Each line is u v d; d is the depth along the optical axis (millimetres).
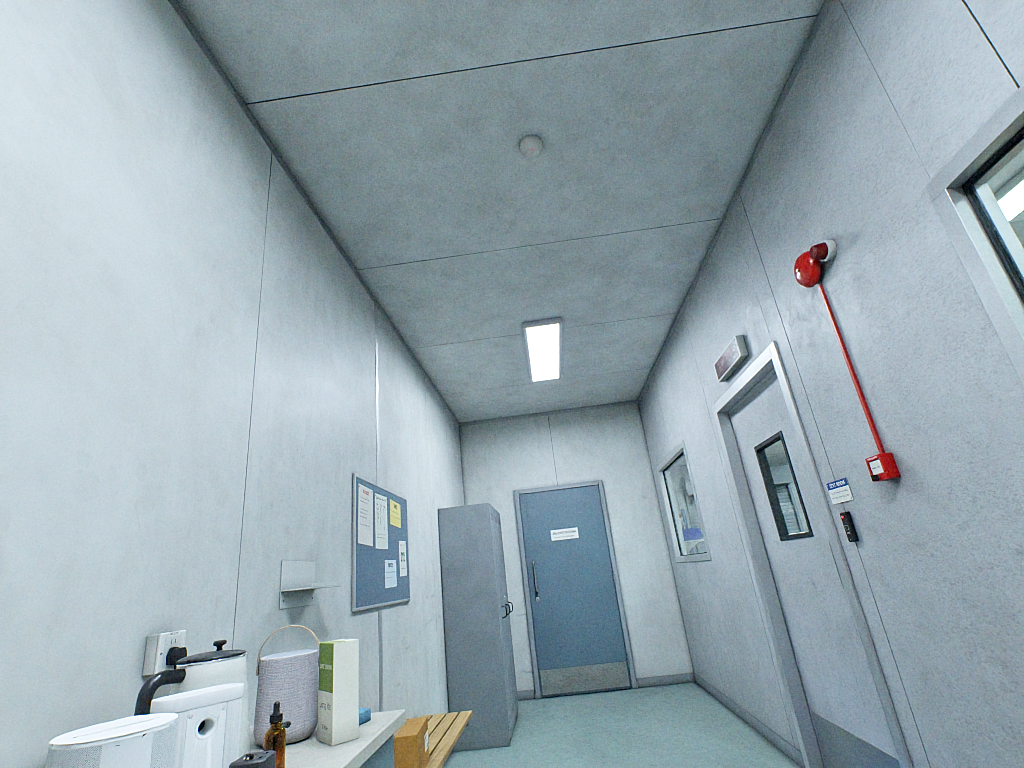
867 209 1744
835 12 1775
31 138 1044
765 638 3128
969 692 1571
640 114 2196
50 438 1001
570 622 5274
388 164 2303
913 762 1881
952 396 1491
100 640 1052
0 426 911
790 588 2850
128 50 1358
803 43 1966
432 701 3454
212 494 1464
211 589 1408
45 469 983
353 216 2595
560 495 5733
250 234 1865
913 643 1797
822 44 1866
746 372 2872
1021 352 1256
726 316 3082
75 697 983
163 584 1239
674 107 2181
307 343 2228
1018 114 1188
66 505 1016
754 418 3032
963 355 1435
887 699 1969
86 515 1057
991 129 1258
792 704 2835
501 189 2530
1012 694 1418
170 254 1419
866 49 1651
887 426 1786
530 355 4377
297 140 2130
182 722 773
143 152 1365
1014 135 1247
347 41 1772
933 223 1478
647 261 3281
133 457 1199
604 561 5453
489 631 4019
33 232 1022
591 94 2077
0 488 897
